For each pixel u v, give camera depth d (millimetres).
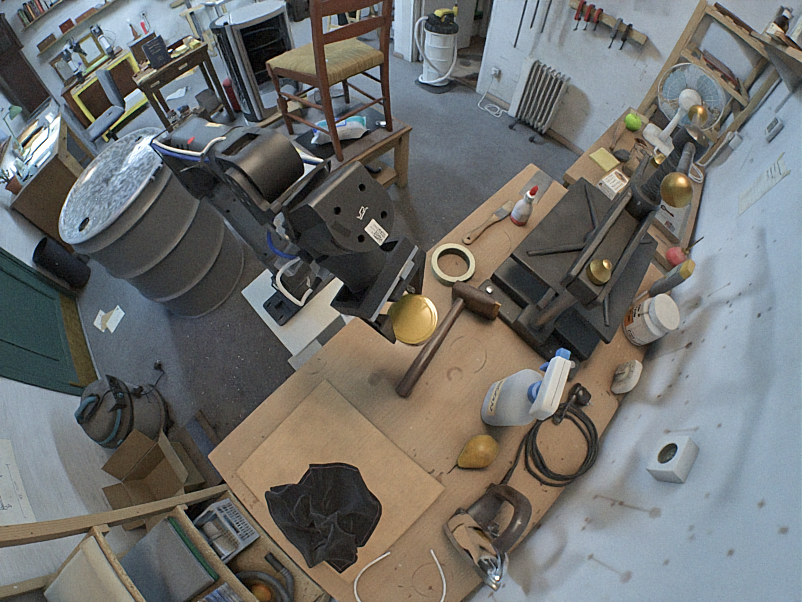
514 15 1548
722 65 723
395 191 1877
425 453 573
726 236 577
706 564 165
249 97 1542
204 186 389
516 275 663
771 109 488
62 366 1104
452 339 659
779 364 236
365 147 1403
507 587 424
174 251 1110
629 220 448
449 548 501
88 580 335
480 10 2624
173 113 1860
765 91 517
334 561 481
